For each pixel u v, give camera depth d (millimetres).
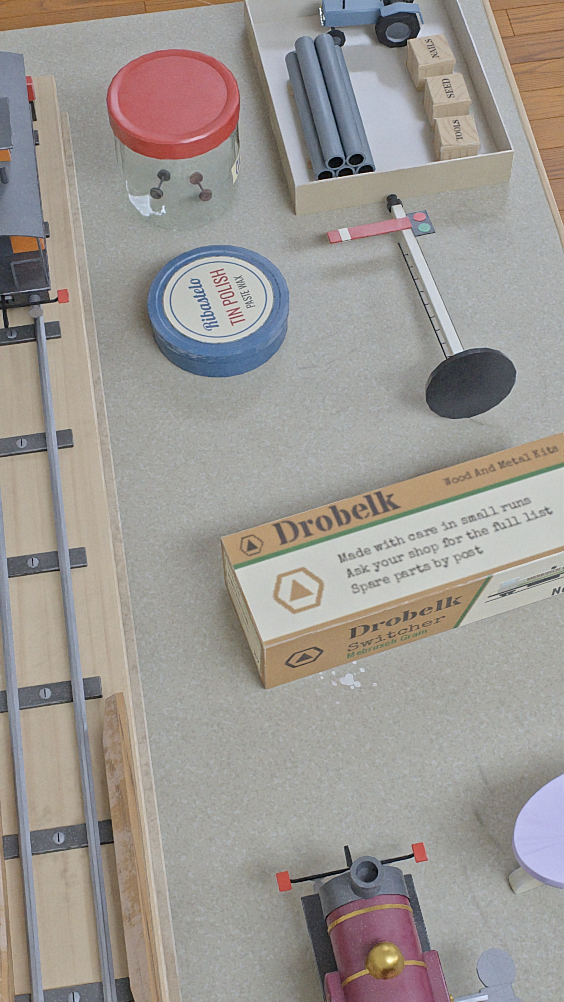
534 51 2415
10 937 813
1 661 895
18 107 1003
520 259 1095
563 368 1047
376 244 1104
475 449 1015
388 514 927
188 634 951
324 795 897
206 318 1041
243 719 922
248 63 1196
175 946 855
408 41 1167
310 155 1126
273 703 927
